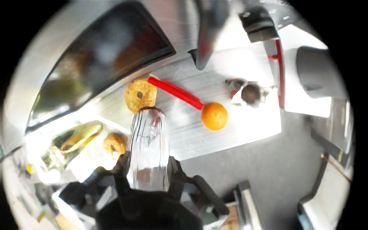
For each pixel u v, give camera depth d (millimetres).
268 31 81
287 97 326
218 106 260
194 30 107
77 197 74
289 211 1662
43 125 153
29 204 1523
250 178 1419
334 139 489
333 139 503
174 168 147
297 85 293
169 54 193
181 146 356
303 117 981
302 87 286
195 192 137
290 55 251
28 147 544
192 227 80
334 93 146
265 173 1364
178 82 288
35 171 799
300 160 1206
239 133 318
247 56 231
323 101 272
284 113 1032
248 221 984
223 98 289
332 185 810
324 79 160
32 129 124
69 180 543
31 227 1242
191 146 352
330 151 646
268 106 274
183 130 336
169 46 145
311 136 1022
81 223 991
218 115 259
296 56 239
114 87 259
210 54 90
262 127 300
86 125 290
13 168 1161
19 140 95
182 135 342
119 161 143
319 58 143
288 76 291
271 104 269
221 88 279
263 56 220
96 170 110
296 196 1480
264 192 1493
